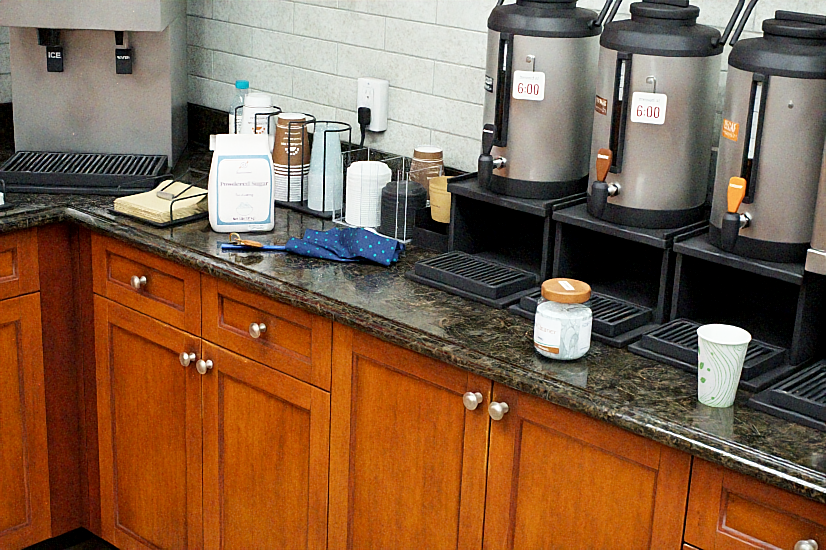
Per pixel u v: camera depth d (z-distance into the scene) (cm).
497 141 246.7
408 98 303.6
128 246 283.7
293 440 260.4
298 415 257.7
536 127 244.2
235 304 264.0
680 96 225.2
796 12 214.2
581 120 246.7
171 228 280.2
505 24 241.7
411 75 301.6
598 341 226.6
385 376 238.8
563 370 213.6
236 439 272.9
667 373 214.2
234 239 274.6
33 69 317.4
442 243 270.0
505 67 243.6
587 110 247.5
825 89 207.5
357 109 311.3
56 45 311.8
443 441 232.1
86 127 322.3
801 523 187.0
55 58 312.4
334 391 247.9
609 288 250.5
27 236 290.3
